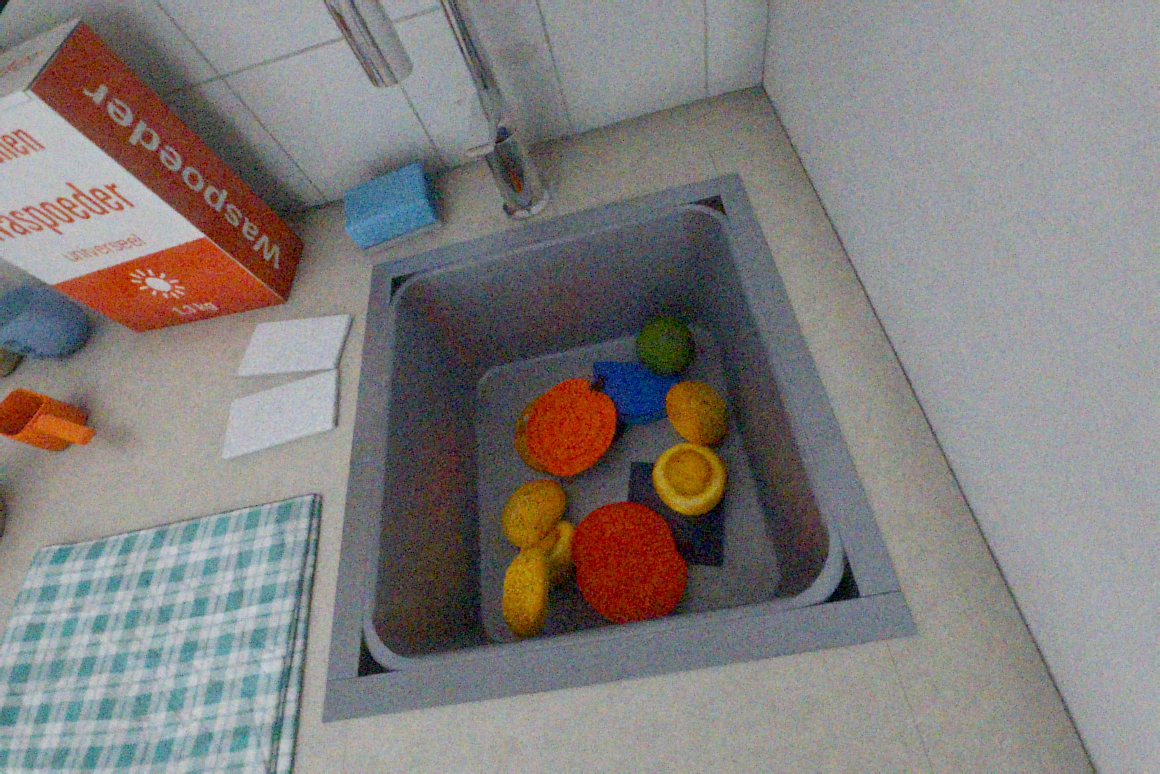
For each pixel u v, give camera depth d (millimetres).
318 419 435
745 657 295
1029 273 226
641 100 527
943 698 270
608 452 564
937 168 274
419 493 449
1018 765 252
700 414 500
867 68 322
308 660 348
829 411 352
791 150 476
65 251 439
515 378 633
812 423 351
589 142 540
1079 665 245
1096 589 225
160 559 403
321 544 387
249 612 366
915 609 291
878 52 306
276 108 484
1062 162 197
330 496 405
